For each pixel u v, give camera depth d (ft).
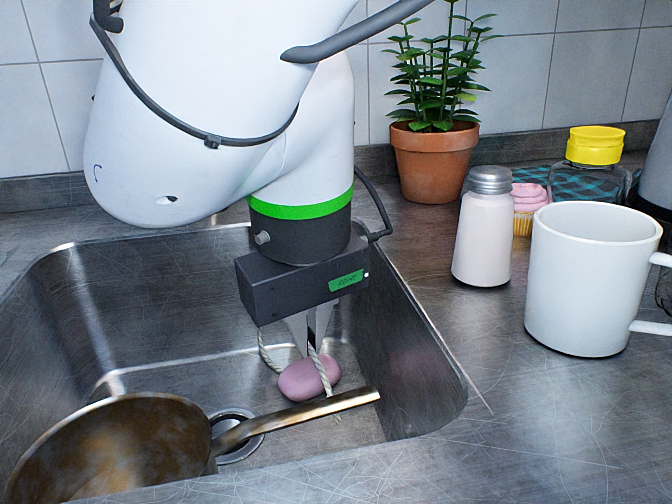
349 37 0.671
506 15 2.427
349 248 1.702
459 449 0.967
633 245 1.052
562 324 1.184
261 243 1.475
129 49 0.750
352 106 1.345
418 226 1.987
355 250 1.696
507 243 1.463
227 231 2.101
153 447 1.759
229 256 2.143
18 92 2.169
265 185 1.248
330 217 1.456
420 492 0.885
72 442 1.592
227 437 1.490
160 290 2.140
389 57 2.405
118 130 0.863
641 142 2.851
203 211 1.059
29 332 1.738
